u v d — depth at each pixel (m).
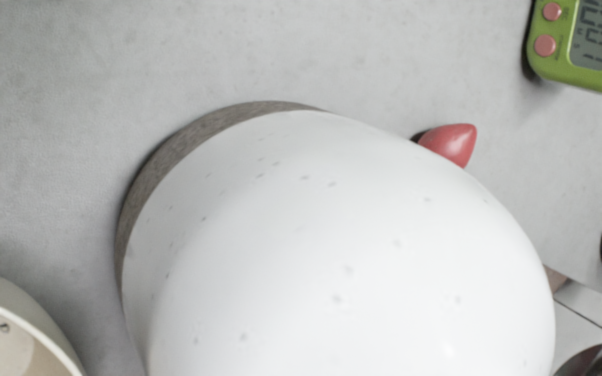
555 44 0.246
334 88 0.232
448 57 0.249
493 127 0.268
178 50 0.206
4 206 0.195
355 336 0.100
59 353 0.145
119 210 0.213
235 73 0.216
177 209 0.137
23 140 0.192
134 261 0.149
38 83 0.189
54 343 0.145
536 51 0.252
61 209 0.204
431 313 0.102
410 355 0.099
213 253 0.115
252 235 0.112
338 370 0.099
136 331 0.139
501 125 0.269
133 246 0.154
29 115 0.191
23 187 0.196
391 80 0.241
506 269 0.113
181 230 0.128
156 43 0.202
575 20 0.239
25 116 0.190
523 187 0.285
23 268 0.203
